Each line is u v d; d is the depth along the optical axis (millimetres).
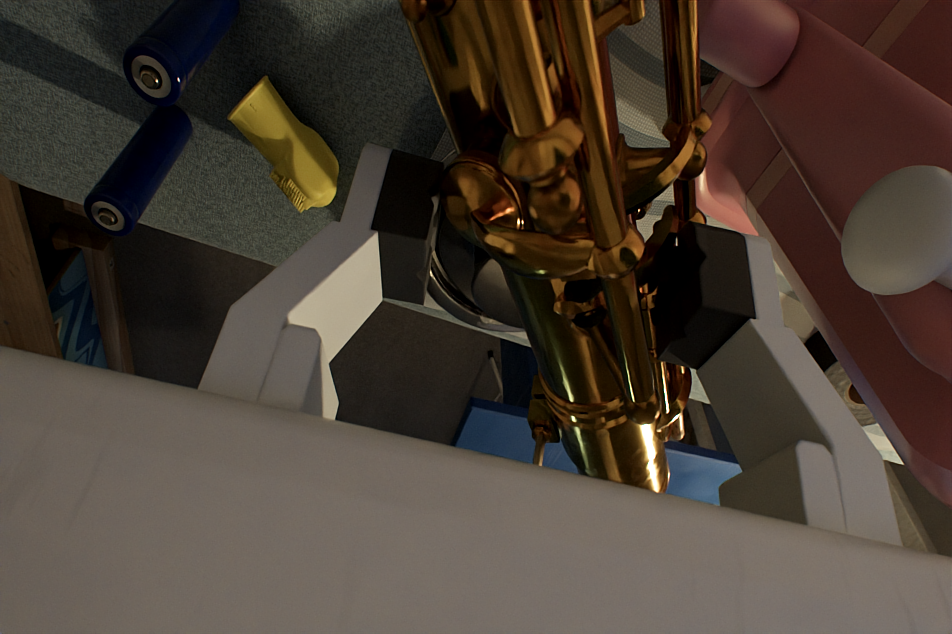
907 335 106
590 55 51
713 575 55
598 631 52
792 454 72
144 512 51
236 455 55
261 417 58
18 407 54
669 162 79
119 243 1416
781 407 80
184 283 1510
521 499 57
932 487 126
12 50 228
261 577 50
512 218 80
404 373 1778
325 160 245
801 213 173
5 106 244
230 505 52
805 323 341
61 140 255
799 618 55
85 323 1468
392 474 56
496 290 247
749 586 55
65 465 52
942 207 83
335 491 54
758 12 144
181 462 54
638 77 237
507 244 71
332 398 82
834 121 133
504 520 55
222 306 1569
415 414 1930
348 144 258
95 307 1498
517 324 261
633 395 82
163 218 285
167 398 57
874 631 55
